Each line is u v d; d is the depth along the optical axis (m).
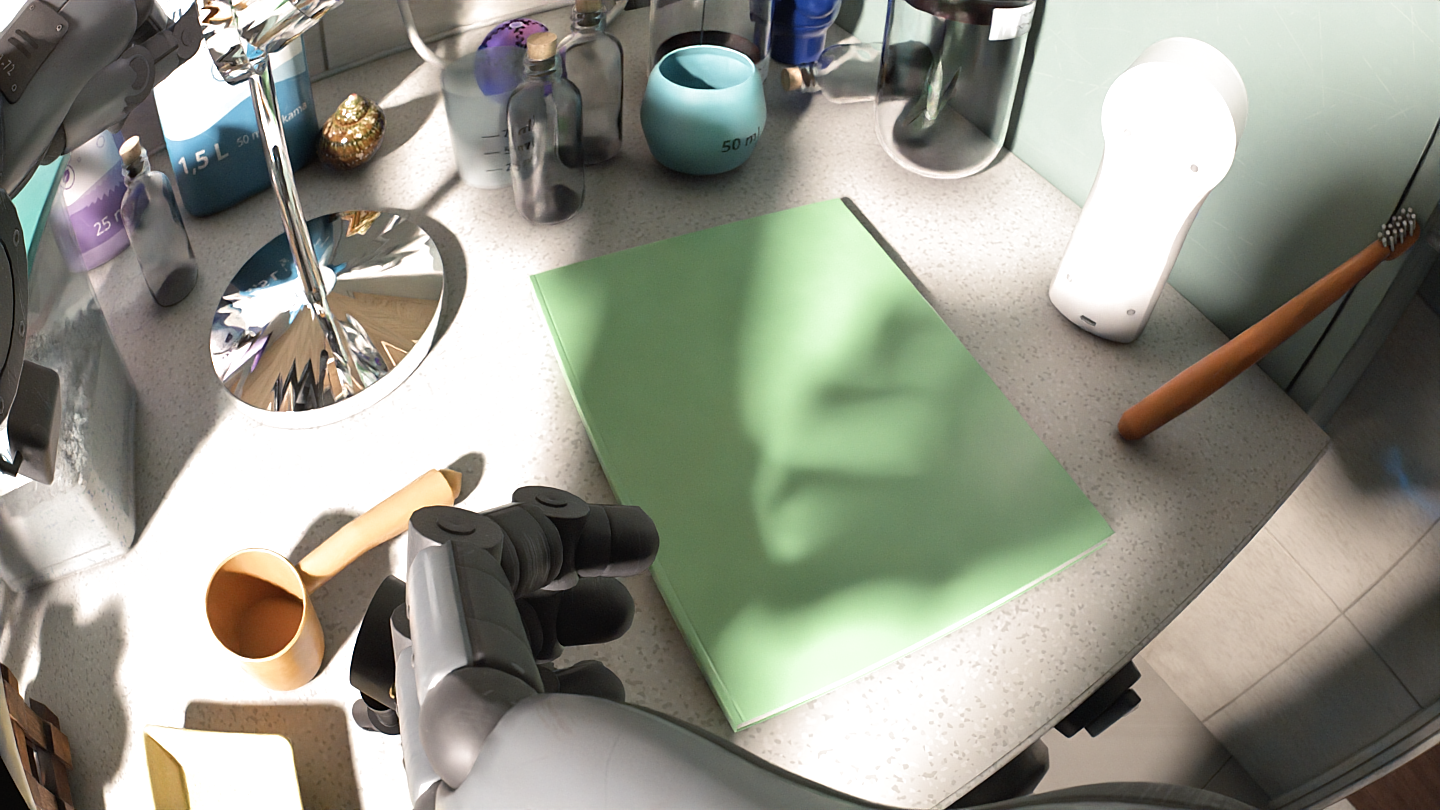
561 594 0.153
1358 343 0.378
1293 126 0.354
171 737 0.167
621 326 0.360
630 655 0.265
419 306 0.345
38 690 0.144
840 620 0.278
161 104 0.314
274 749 0.187
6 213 0.067
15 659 0.143
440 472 0.285
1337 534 0.849
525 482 0.307
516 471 0.310
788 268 0.402
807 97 0.540
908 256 0.437
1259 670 1.009
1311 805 0.932
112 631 0.196
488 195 0.427
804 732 0.255
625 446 0.316
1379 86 0.303
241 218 0.385
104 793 0.135
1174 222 0.358
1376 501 0.788
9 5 0.211
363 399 0.311
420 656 0.088
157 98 0.311
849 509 0.312
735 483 0.312
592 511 0.150
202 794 0.165
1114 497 0.344
